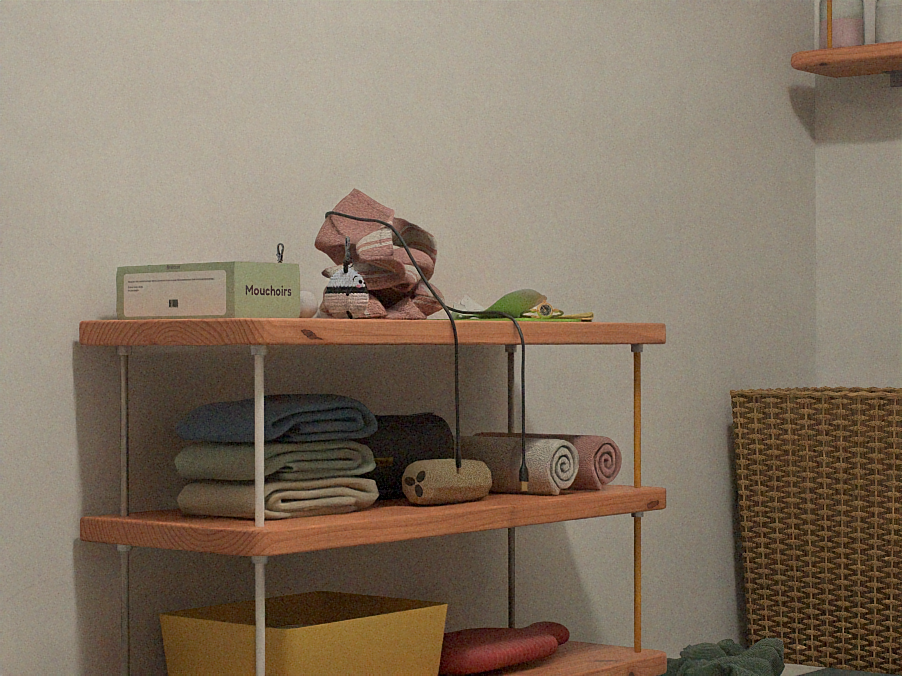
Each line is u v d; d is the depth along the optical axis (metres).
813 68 3.939
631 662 2.979
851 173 4.066
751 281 3.913
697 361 3.758
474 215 3.234
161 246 2.702
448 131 3.183
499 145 3.286
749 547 3.740
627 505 2.971
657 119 3.655
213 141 2.779
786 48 4.027
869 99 4.041
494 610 3.270
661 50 3.667
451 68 3.189
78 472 2.587
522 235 3.334
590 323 2.900
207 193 2.770
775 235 3.987
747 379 3.900
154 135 2.693
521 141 3.333
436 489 2.697
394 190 3.079
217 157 2.785
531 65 3.356
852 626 3.614
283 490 2.541
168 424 2.711
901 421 3.535
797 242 4.057
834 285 4.090
